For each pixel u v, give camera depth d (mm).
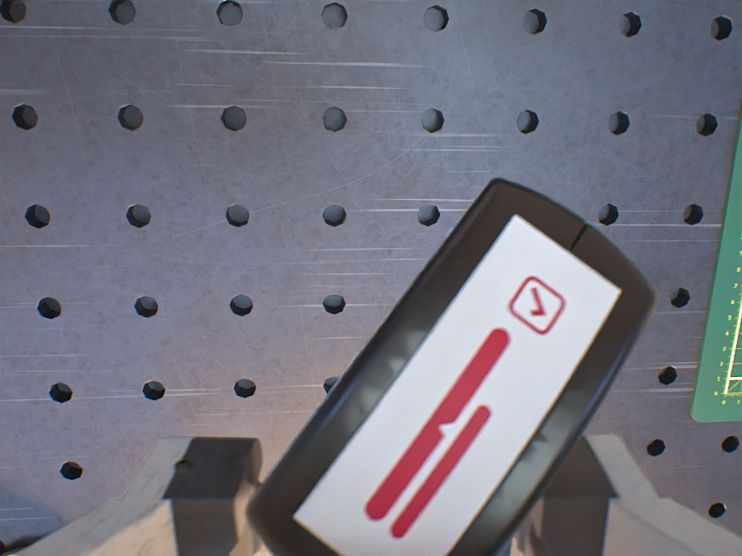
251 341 356
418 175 339
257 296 349
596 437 92
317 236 343
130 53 309
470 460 70
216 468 86
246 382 376
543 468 70
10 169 319
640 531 75
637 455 402
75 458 366
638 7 326
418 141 334
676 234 363
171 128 321
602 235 80
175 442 92
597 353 73
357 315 358
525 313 74
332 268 349
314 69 319
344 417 70
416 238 349
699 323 380
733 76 340
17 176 320
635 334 75
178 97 317
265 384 364
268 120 324
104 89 312
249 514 71
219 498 80
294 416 371
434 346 72
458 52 324
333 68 320
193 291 345
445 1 316
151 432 366
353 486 70
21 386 351
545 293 75
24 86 309
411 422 70
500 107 333
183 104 318
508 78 330
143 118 329
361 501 70
